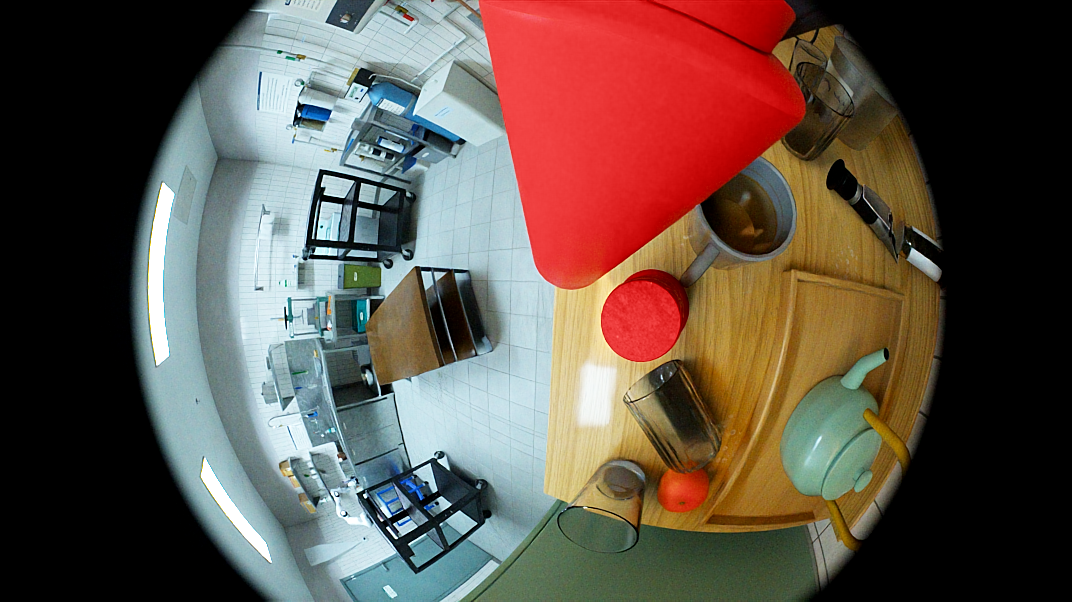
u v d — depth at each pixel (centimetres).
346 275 209.8
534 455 136.8
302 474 143.3
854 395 5.3
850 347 8.3
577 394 26.4
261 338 136.3
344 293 241.3
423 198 197.3
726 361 17.7
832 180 8.4
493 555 179.7
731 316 17.6
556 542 23.5
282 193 144.8
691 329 19.8
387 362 153.8
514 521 152.1
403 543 79.3
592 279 12.3
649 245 21.8
